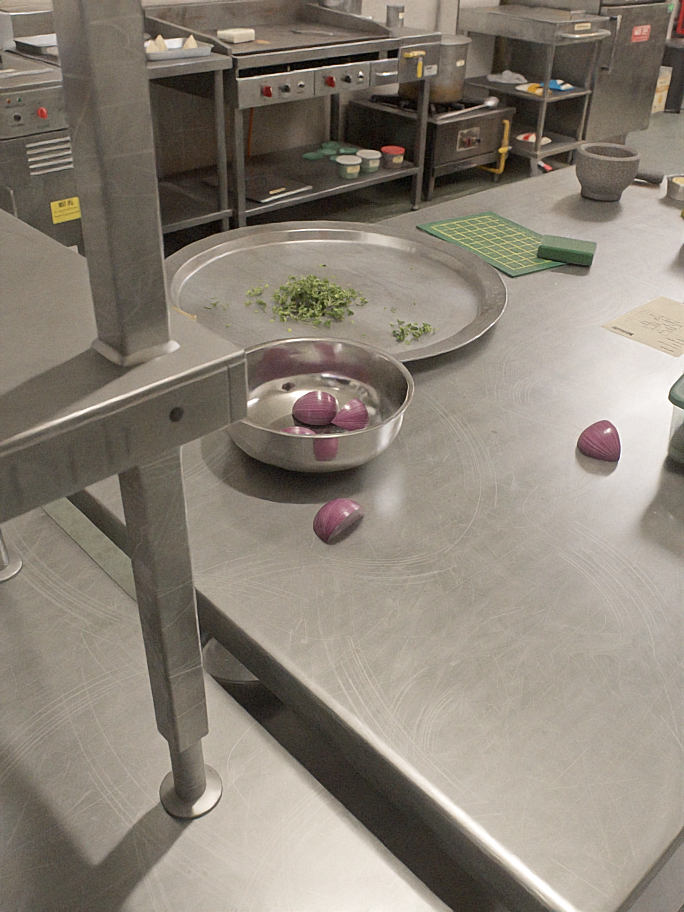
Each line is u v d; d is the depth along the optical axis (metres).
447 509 0.877
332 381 1.040
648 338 1.220
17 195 2.874
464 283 1.356
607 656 0.716
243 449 0.905
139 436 0.401
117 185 0.364
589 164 1.701
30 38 3.312
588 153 1.699
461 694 0.679
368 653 0.712
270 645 0.716
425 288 1.336
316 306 1.269
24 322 0.444
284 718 1.479
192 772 0.612
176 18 3.655
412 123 4.377
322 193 3.895
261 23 3.958
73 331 0.436
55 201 2.979
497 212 1.660
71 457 0.379
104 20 0.328
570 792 0.607
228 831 0.617
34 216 2.950
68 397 0.382
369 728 0.649
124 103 0.349
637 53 5.067
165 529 0.478
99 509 0.877
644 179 1.862
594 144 1.767
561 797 0.604
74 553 0.862
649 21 5.005
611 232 1.589
